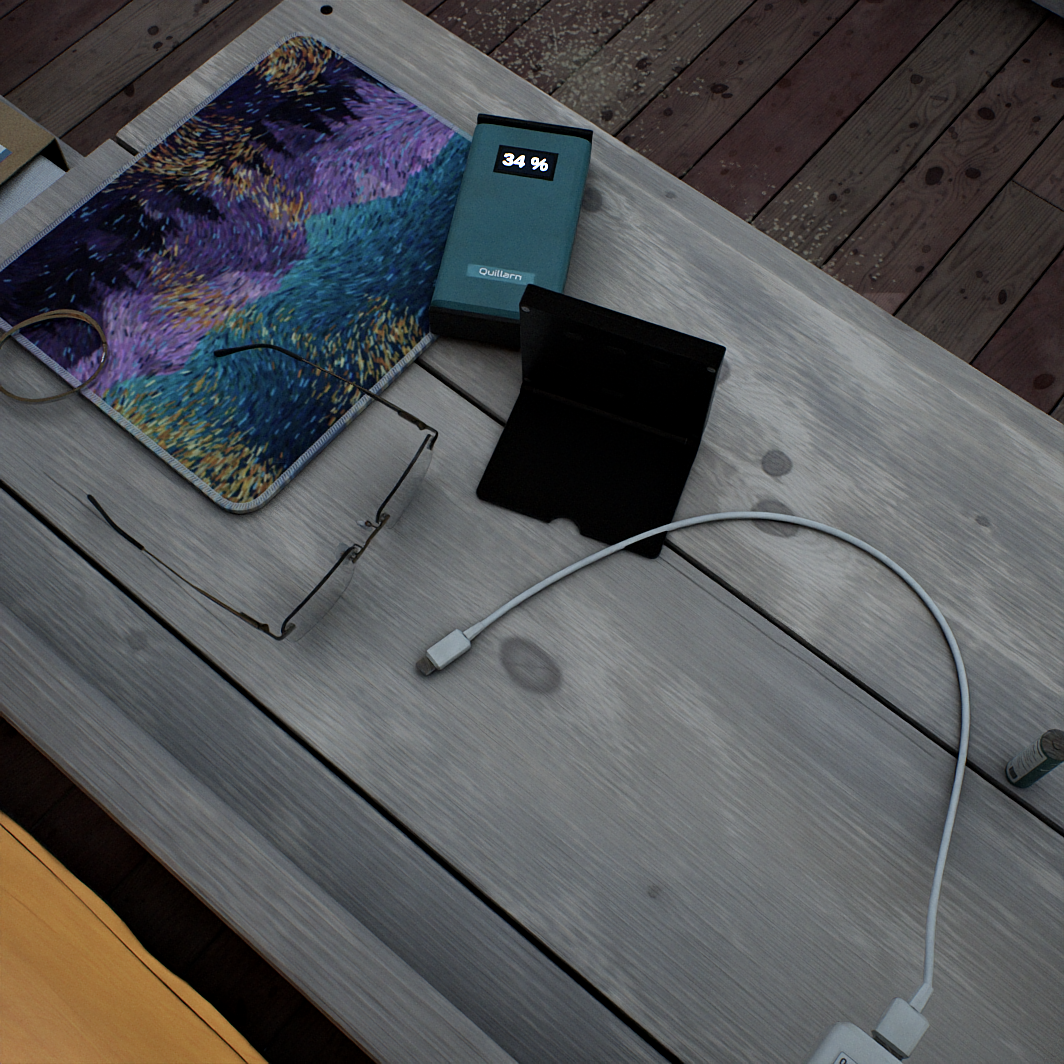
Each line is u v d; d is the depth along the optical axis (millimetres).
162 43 1966
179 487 691
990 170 1894
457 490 693
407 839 616
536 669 652
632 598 669
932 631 664
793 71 1967
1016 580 677
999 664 657
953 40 2000
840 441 710
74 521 681
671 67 1966
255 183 770
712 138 1909
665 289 750
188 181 769
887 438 711
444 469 698
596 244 762
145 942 1401
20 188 1176
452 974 590
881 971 594
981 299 1798
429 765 630
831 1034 493
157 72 1942
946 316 1785
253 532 680
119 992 805
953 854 617
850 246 1831
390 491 692
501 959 593
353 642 656
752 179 1879
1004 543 685
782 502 693
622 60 1970
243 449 695
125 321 727
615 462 698
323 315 731
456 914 601
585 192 778
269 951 448
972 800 628
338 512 686
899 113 1936
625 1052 578
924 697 649
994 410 720
